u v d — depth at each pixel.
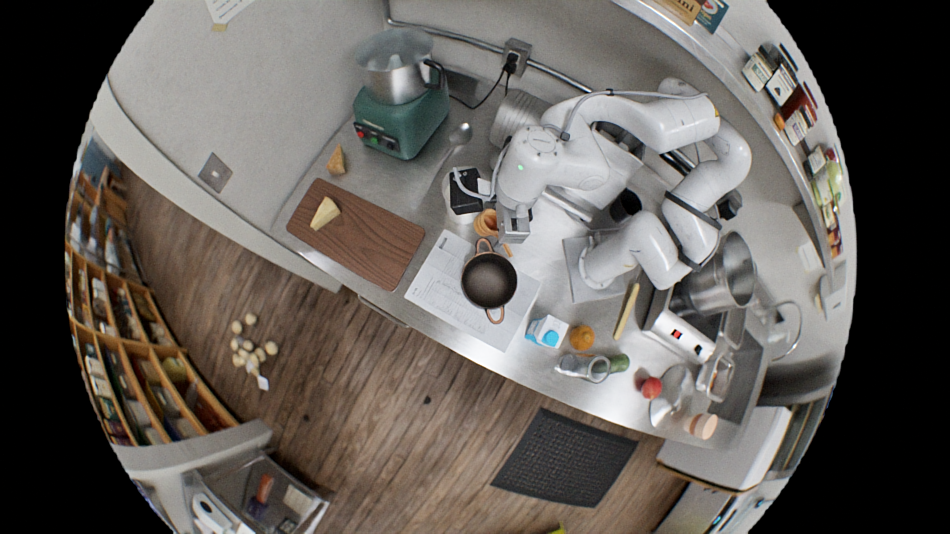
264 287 1.663
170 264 1.642
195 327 1.540
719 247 0.587
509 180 0.425
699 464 0.953
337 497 1.326
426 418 1.526
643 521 1.240
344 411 1.507
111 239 1.019
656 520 1.220
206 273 1.654
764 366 0.739
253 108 0.552
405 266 0.793
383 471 1.416
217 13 0.231
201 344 1.513
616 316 0.798
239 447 1.007
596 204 0.776
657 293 0.784
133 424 0.345
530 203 0.465
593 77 0.664
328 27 0.596
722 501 0.649
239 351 1.416
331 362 1.579
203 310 1.582
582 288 0.799
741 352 0.950
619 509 1.316
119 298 0.906
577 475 1.421
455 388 1.579
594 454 1.461
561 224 0.860
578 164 0.373
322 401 1.512
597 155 0.375
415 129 0.777
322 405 1.505
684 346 0.712
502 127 0.702
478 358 0.760
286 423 1.447
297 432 1.438
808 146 0.188
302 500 1.105
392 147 0.800
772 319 0.797
